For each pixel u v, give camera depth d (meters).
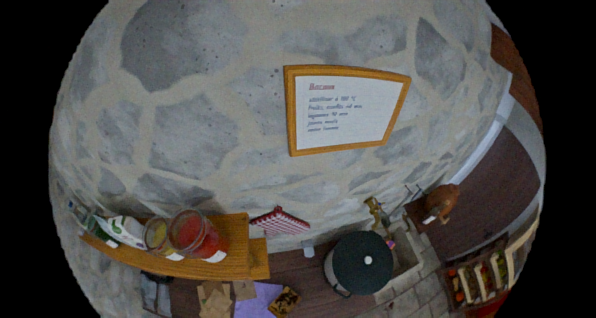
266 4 0.111
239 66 0.163
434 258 1.383
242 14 0.115
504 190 0.512
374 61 0.183
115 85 0.104
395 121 0.259
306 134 0.257
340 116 0.241
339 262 0.621
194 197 0.345
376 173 0.427
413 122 0.294
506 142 0.476
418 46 0.159
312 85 0.193
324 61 0.179
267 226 0.503
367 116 0.249
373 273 0.549
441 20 0.108
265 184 0.358
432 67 0.188
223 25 0.119
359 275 0.552
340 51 0.169
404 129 0.307
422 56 0.173
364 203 0.593
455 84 0.216
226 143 0.249
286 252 1.017
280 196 0.411
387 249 0.641
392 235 1.279
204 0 0.087
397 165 0.423
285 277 0.878
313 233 0.768
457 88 0.225
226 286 0.796
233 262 0.328
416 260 0.907
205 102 0.187
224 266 0.317
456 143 0.426
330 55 0.173
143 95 0.142
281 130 0.254
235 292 0.772
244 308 0.693
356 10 0.124
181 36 0.110
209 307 0.652
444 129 0.338
